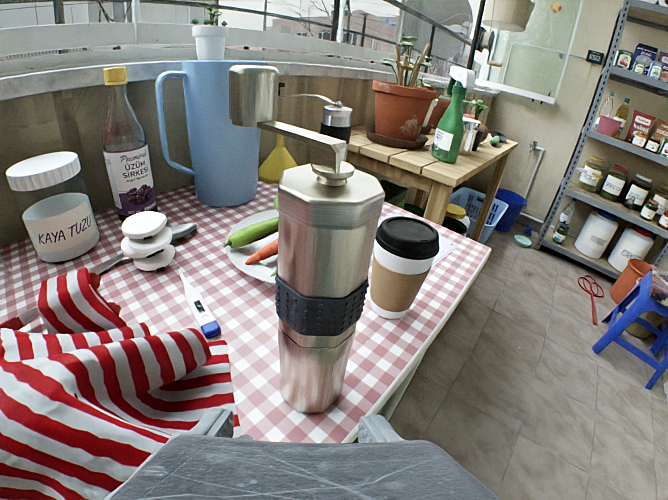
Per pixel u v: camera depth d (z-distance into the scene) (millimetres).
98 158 449
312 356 186
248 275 373
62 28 362
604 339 1191
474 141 850
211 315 298
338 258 147
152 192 443
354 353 291
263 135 718
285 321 179
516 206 2074
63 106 370
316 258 146
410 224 306
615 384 1062
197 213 490
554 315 1450
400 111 715
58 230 316
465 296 1531
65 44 378
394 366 281
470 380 1091
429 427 920
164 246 340
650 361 1018
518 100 2059
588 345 1268
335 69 759
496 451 844
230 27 597
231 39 614
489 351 1222
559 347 1254
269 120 167
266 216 469
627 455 783
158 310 304
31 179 274
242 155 483
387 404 751
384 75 935
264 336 296
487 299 1524
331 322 169
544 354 1216
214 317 308
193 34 494
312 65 694
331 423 227
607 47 1513
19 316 236
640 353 1053
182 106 530
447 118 667
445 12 2039
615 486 696
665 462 733
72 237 334
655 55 1256
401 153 719
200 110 423
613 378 1091
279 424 221
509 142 1160
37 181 280
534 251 2030
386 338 311
